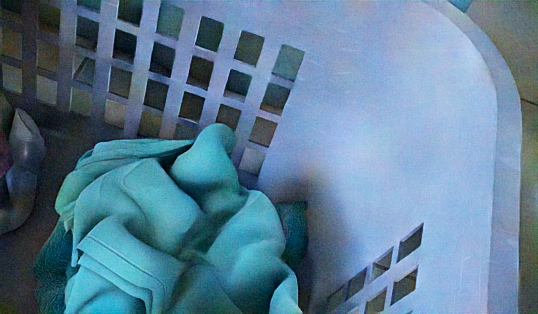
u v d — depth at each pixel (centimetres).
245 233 52.0
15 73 69.9
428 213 46.4
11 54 71.2
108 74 59.6
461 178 43.9
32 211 61.1
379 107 54.2
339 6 50.1
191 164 53.0
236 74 72.6
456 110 47.9
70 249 53.2
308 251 64.8
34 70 61.2
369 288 50.6
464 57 47.3
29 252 58.8
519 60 89.2
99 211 49.6
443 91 49.1
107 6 54.6
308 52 53.5
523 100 84.8
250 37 67.9
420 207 48.1
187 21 53.9
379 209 55.0
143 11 54.2
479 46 46.6
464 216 41.2
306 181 62.5
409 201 50.5
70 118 64.5
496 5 95.0
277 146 61.2
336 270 59.4
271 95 73.7
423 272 43.2
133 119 62.8
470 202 41.3
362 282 64.9
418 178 50.5
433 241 43.8
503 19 93.5
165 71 74.6
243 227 52.0
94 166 54.5
